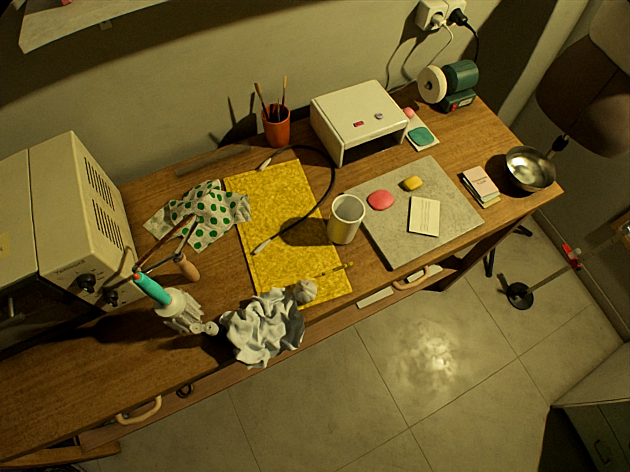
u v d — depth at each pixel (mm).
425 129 926
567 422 1344
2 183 548
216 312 700
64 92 594
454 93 946
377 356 1450
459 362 1449
